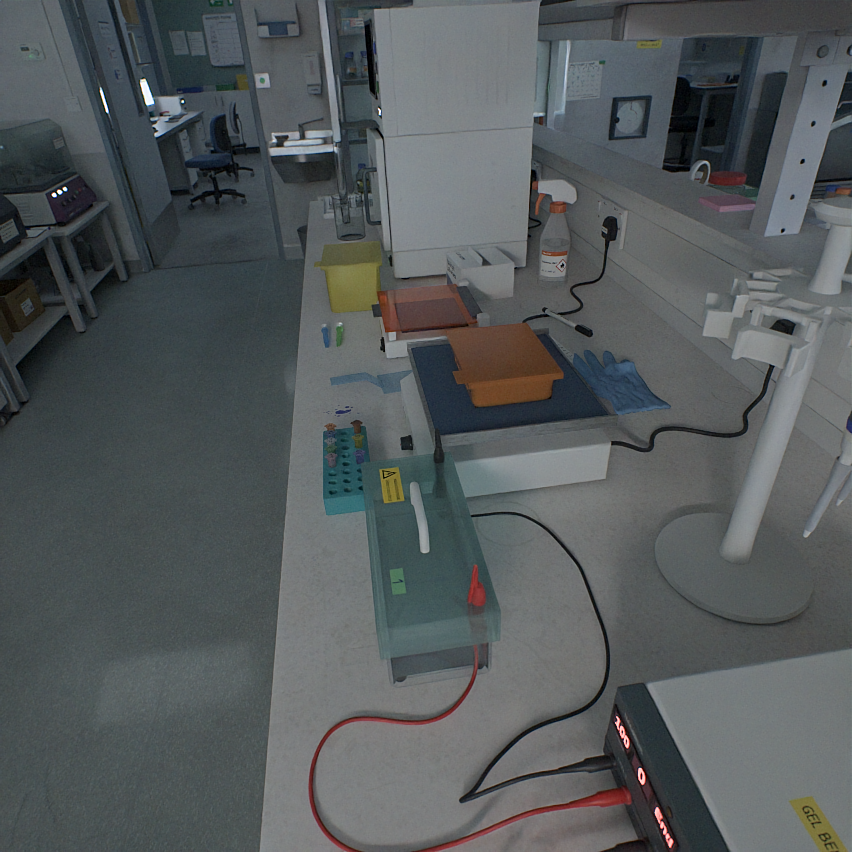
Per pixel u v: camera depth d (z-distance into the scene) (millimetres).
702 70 6341
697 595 613
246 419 2679
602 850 436
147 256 4543
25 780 1380
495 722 521
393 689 552
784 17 733
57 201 3503
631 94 3539
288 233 4550
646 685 442
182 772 1380
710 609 602
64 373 3152
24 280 3358
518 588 646
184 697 1540
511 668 565
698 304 1089
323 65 3996
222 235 5351
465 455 744
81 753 1428
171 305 3928
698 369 1038
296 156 3929
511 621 610
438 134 1313
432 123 1299
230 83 9167
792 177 881
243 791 1338
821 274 470
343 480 774
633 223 1299
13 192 3404
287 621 622
